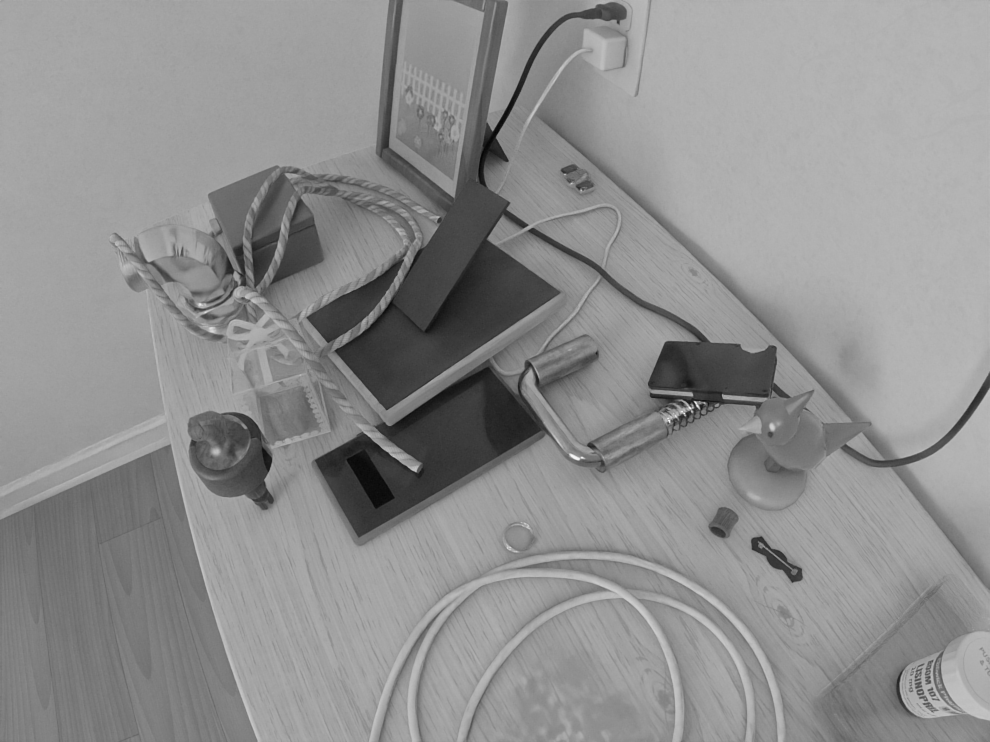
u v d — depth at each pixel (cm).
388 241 54.5
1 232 79.5
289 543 37.0
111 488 126.8
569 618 34.2
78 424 117.0
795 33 34.7
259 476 33.0
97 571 114.0
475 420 41.7
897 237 34.6
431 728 30.2
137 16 69.3
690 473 40.0
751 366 39.9
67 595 109.8
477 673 32.2
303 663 32.3
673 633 33.4
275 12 80.2
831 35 32.2
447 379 42.3
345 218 56.8
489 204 42.9
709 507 38.4
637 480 39.8
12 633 103.3
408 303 45.7
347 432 42.1
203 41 77.7
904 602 33.3
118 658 102.6
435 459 39.8
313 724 30.1
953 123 27.3
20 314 91.5
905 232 33.8
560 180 60.3
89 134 77.9
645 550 36.7
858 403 43.5
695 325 48.2
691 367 41.8
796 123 38.6
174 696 99.1
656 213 59.2
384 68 55.6
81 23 65.6
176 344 47.2
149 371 118.4
